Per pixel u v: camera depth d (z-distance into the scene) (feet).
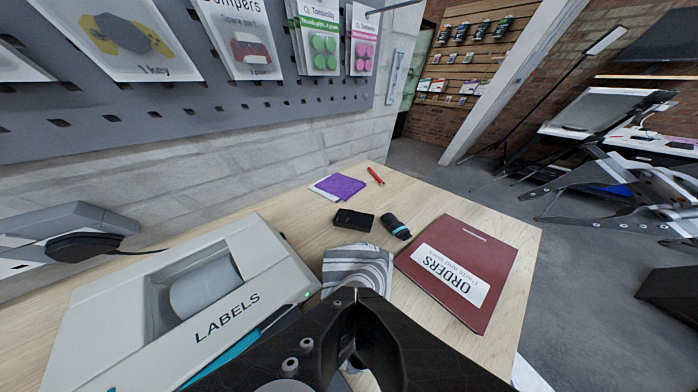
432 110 8.391
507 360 0.630
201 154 0.888
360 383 0.578
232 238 0.681
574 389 2.115
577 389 2.115
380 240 1.076
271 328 0.590
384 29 1.095
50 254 0.612
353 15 0.823
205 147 0.879
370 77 1.231
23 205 0.621
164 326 0.542
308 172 1.547
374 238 1.088
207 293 0.562
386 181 1.668
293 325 0.179
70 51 0.473
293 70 0.871
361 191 1.520
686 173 0.449
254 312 0.473
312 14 0.684
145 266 0.579
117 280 0.539
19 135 0.506
